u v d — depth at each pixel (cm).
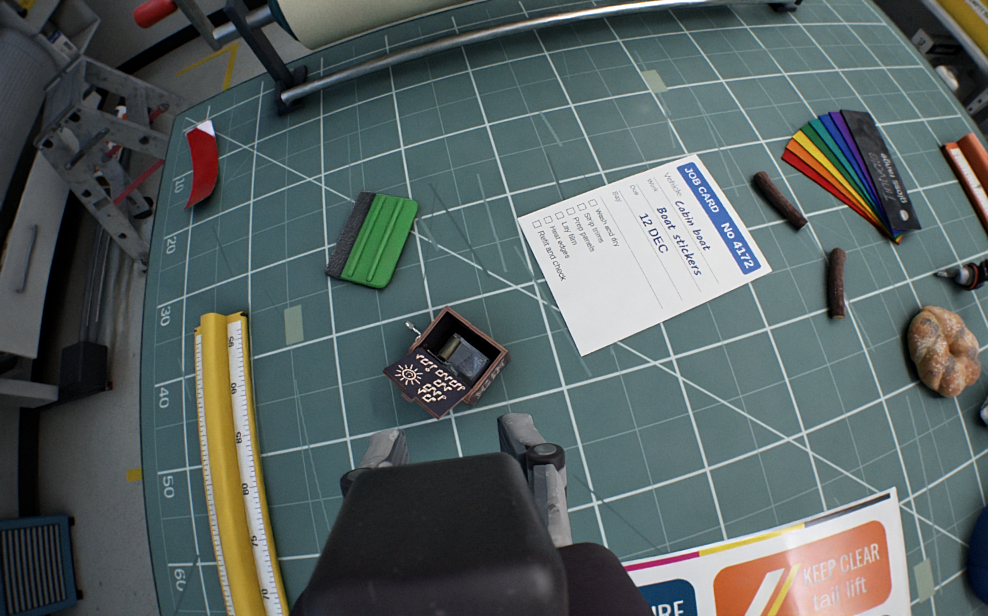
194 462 33.9
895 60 39.5
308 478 32.5
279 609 28.4
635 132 39.0
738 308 32.7
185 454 34.3
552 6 46.5
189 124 48.5
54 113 86.0
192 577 30.6
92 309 127.5
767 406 30.1
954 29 88.2
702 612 26.0
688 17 43.9
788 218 34.1
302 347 36.1
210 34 34.6
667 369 32.0
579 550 5.6
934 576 23.3
